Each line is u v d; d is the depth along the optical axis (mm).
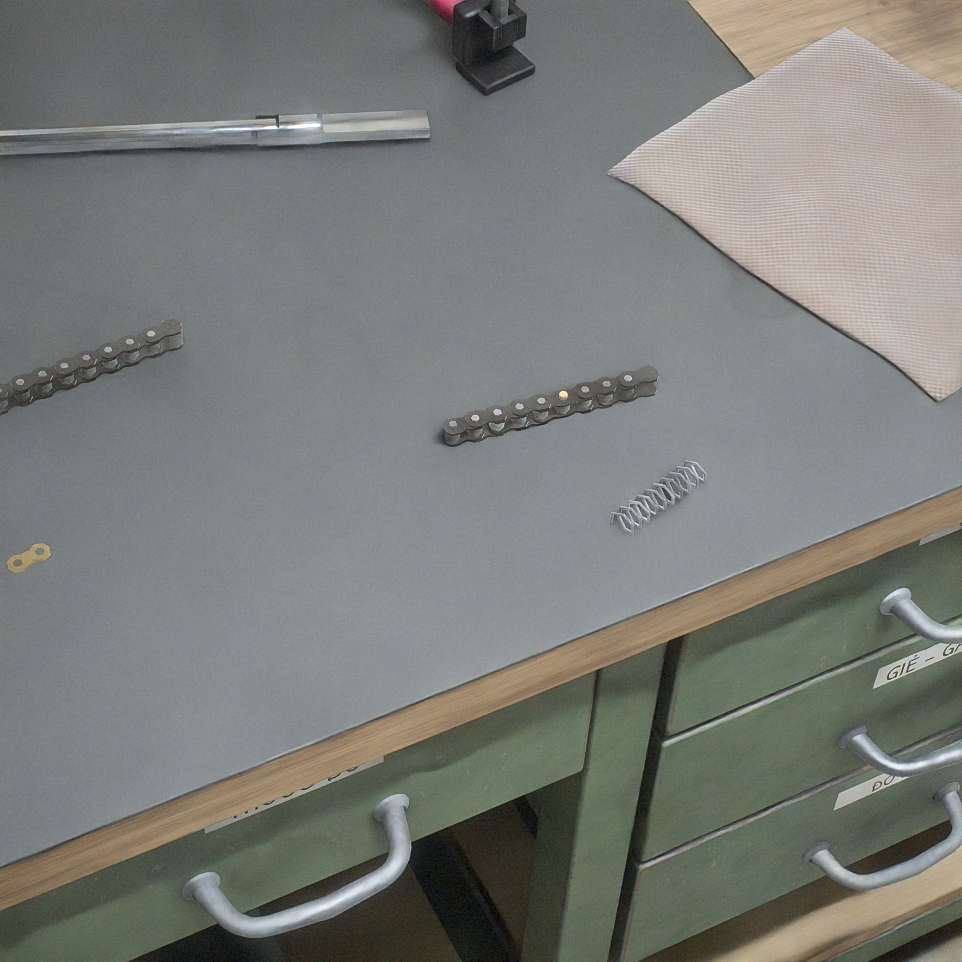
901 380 1221
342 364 1210
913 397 1213
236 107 1341
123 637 1087
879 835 1551
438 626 1100
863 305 1252
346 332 1225
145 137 1298
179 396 1190
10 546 1120
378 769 1151
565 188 1308
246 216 1281
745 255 1274
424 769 1174
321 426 1180
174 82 1354
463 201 1297
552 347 1225
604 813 1331
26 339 1211
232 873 1158
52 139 1292
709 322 1243
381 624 1099
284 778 1068
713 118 1349
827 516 1156
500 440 1180
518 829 1765
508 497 1155
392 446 1174
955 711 1455
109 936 1145
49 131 1293
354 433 1178
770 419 1198
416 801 1195
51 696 1063
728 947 1706
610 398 1196
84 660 1077
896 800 1519
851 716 1383
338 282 1250
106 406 1183
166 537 1128
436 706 1087
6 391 1168
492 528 1141
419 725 1092
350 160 1316
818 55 1391
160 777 1037
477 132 1337
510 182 1309
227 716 1060
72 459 1158
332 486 1154
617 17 1413
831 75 1380
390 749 1096
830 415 1202
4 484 1145
